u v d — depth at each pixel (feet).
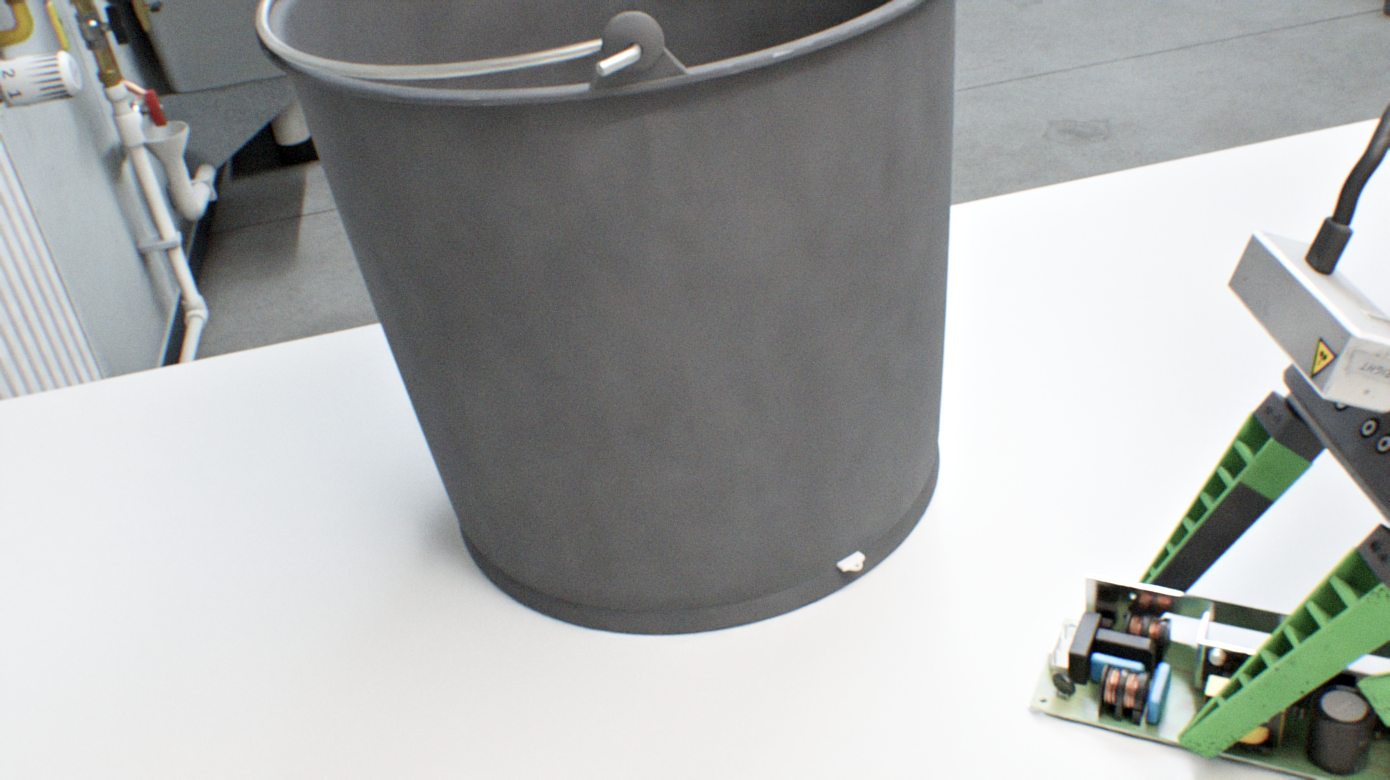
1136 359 2.582
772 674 2.021
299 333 8.457
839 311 1.864
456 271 1.786
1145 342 2.625
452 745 1.974
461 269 1.779
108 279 7.086
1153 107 9.811
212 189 8.661
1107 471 2.321
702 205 1.690
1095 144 9.422
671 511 1.960
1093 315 2.723
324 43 2.090
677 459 1.904
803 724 1.936
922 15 1.773
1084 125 9.689
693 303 1.764
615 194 1.666
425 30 2.305
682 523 1.974
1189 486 2.267
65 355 4.776
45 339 4.622
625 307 1.758
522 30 2.421
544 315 1.779
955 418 2.491
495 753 1.953
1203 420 2.408
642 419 1.862
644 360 1.805
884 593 2.136
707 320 1.783
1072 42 10.976
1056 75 10.468
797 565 2.075
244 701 2.093
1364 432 1.686
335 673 2.121
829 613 2.113
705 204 1.690
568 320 1.776
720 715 1.966
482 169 1.670
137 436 2.735
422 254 1.801
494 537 2.133
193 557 2.397
